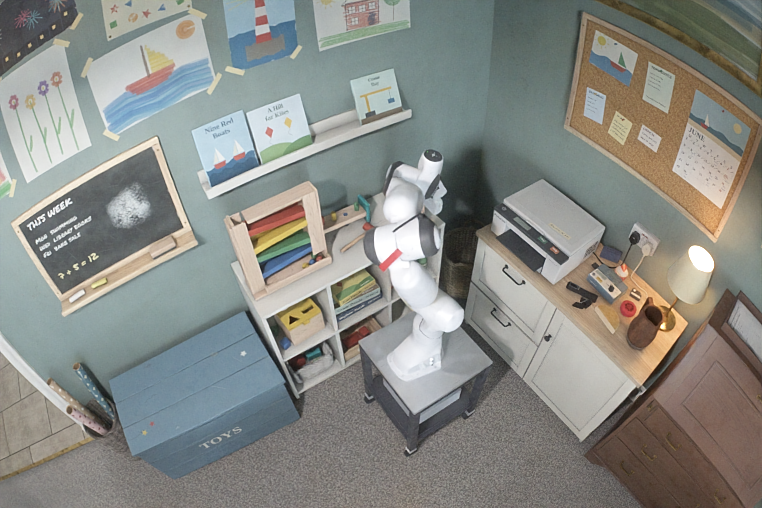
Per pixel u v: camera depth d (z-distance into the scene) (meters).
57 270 1.331
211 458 1.907
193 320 1.969
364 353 1.827
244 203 1.756
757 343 1.115
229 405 1.720
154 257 1.545
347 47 1.562
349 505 1.834
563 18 1.513
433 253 1.222
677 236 1.515
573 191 1.976
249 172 1.553
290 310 1.966
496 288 2.076
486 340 2.360
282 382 1.806
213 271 1.871
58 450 1.859
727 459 1.034
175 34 1.140
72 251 1.341
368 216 1.994
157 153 1.360
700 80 1.091
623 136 1.555
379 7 1.508
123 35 1.024
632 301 1.685
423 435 1.885
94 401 1.771
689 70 1.108
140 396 1.721
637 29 1.233
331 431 2.112
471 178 2.558
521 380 2.264
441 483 1.900
